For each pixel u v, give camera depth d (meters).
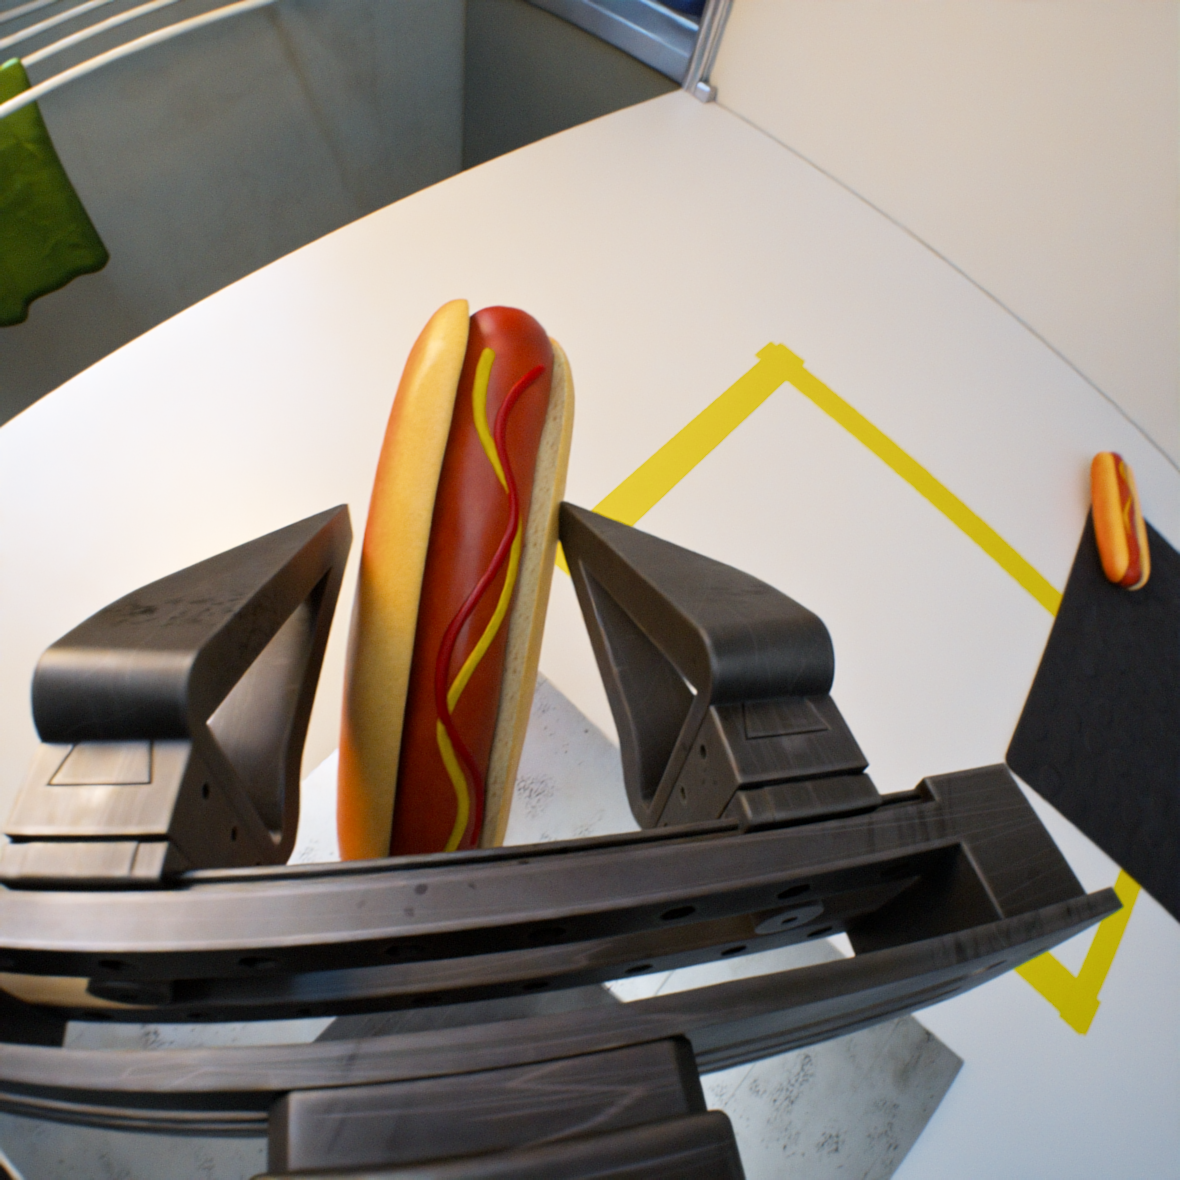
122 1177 0.218
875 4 0.476
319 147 0.937
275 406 0.402
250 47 0.717
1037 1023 0.330
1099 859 0.381
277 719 0.101
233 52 0.705
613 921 0.063
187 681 0.065
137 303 0.899
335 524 0.123
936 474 0.486
